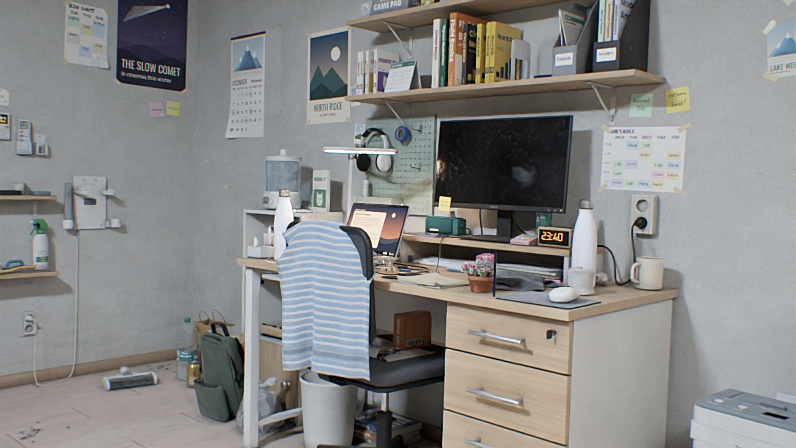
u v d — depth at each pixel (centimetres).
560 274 228.6
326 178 317.0
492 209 252.6
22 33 345.6
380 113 310.8
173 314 411.1
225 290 396.5
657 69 226.1
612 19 216.4
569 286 190.7
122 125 383.2
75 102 365.2
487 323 196.4
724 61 212.2
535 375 186.2
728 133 211.9
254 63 372.7
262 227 336.0
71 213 360.9
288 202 267.5
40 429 293.9
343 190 328.2
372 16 283.6
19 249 350.5
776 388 204.5
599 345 190.1
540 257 257.2
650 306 210.4
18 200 348.8
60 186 362.4
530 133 243.9
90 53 368.8
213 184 402.3
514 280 210.6
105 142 377.3
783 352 203.0
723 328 214.1
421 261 269.5
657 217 227.2
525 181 244.2
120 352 390.0
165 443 282.3
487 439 197.3
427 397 295.9
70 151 364.9
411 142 296.5
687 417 222.2
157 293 403.3
